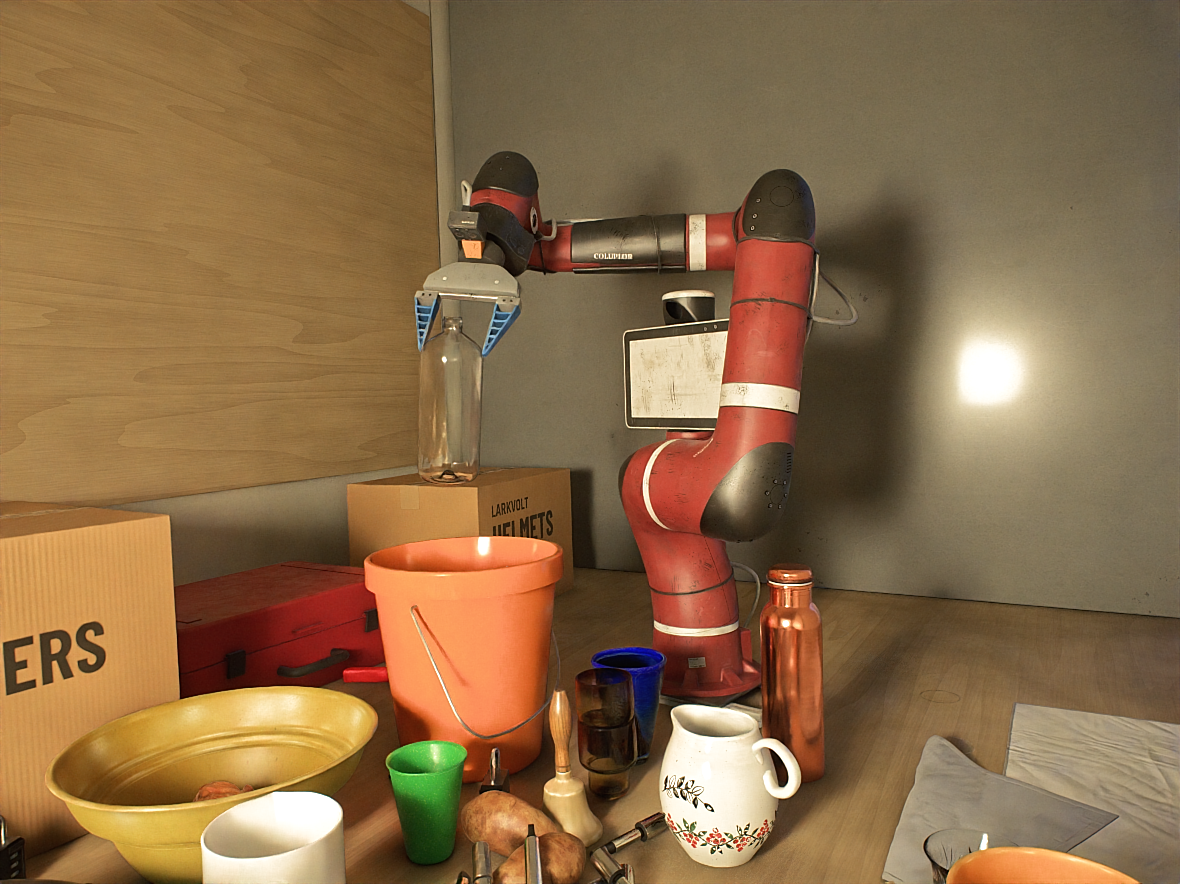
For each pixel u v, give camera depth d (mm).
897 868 850
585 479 2369
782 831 940
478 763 1071
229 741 1037
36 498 1499
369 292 2206
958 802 968
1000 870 651
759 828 852
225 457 1832
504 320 1154
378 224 2234
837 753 1135
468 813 908
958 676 1417
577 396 2365
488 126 2455
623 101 2243
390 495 1841
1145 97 1691
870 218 1958
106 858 926
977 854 647
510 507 1864
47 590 942
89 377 1579
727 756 852
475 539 1274
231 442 1845
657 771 1097
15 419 1469
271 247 1937
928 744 1112
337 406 2110
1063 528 1806
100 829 790
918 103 1894
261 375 1913
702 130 2142
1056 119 1767
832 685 1392
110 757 949
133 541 1021
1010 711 1261
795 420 1146
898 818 960
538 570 1070
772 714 1061
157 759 986
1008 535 1859
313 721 1050
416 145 2363
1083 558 1792
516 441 2474
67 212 1545
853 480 2013
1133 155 1706
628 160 2246
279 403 1957
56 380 1528
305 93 2022
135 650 1024
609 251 1352
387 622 1081
